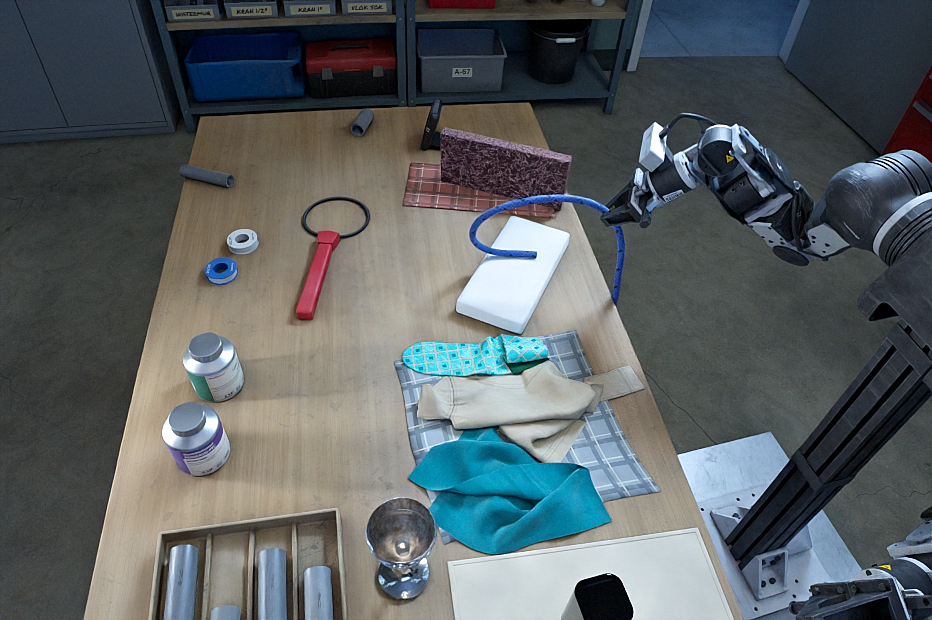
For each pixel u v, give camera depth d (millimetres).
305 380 977
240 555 785
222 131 1430
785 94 3383
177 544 790
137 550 787
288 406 943
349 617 747
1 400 1880
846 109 3182
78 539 1609
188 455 818
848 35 3101
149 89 2711
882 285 716
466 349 1025
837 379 2072
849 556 1177
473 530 823
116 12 2462
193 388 957
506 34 3234
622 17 2792
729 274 2393
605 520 841
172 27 2542
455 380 984
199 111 2822
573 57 2993
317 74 2810
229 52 2936
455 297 1109
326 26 3071
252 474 866
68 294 2184
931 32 2648
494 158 1240
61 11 2424
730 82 3441
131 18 2488
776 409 1981
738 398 2004
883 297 718
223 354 911
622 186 2740
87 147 2784
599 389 957
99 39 2526
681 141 3007
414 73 2844
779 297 2321
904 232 693
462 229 1232
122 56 2591
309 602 723
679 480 887
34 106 2680
